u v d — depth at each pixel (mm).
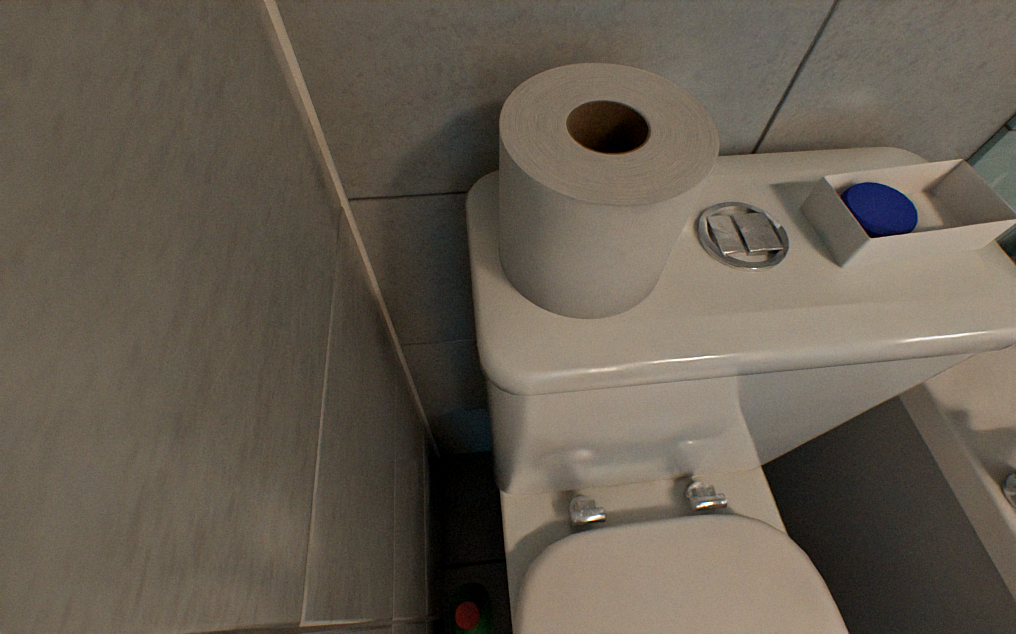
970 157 438
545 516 601
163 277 157
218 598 173
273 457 227
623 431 407
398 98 326
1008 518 471
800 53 332
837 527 706
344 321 373
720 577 526
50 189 117
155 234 155
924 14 318
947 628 546
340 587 310
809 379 346
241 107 225
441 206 416
